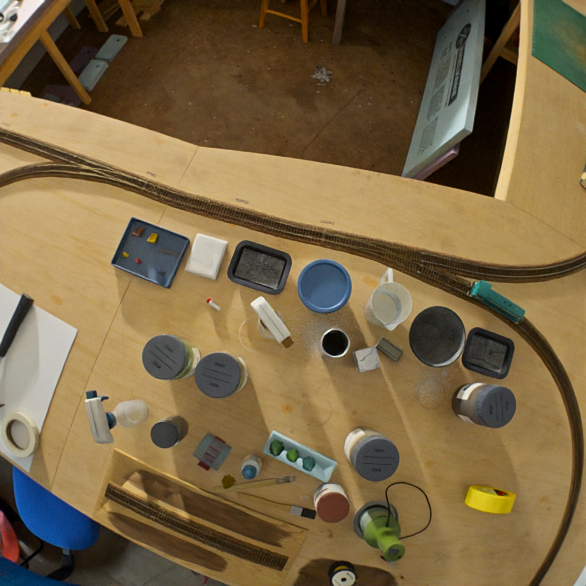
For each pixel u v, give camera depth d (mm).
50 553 1761
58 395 895
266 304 696
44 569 1737
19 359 906
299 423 887
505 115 2165
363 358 866
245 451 878
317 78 2191
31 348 911
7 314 924
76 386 899
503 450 870
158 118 2154
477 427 881
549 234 955
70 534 1267
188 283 937
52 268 945
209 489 863
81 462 870
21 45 1382
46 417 886
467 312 924
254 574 817
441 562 825
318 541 842
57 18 2145
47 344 912
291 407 893
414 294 931
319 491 821
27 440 873
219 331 920
